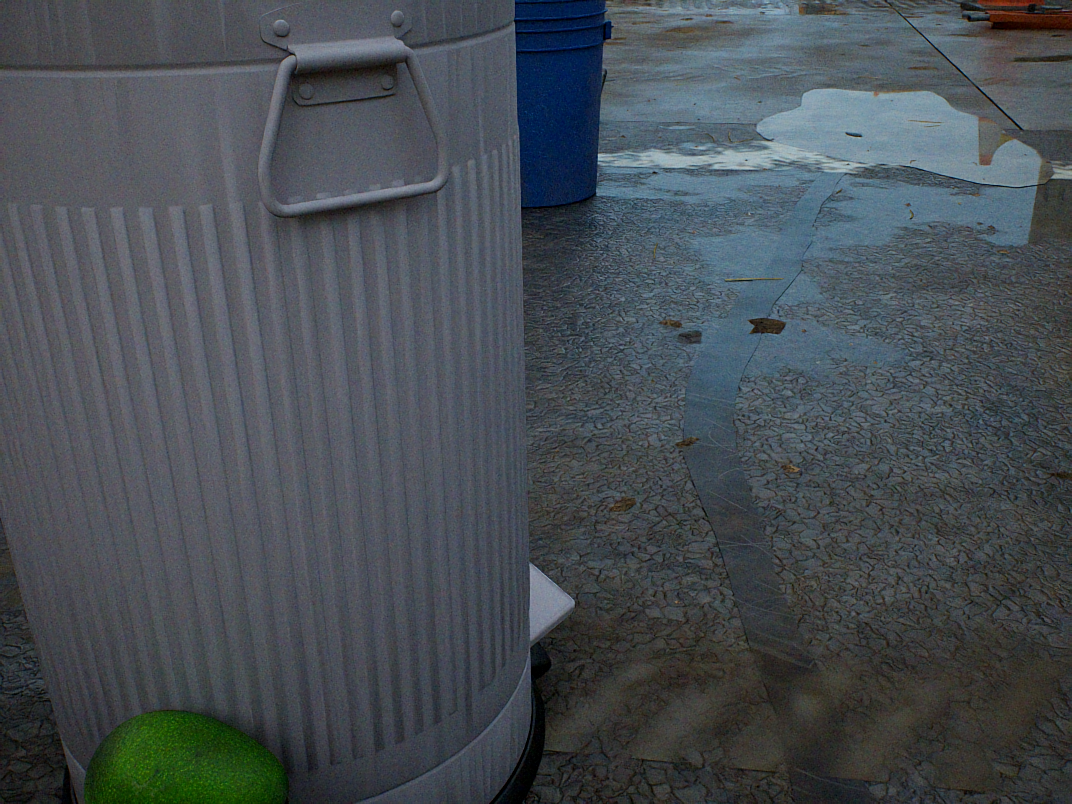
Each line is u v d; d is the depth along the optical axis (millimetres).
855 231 1860
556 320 1497
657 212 1986
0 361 509
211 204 454
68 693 603
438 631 598
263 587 535
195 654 550
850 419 1208
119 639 557
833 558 960
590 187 2073
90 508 523
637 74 3447
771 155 2386
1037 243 1784
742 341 1417
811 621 878
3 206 464
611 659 839
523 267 1709
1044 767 730
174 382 485
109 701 581
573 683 814
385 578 560
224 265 466
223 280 468
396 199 482
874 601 901
